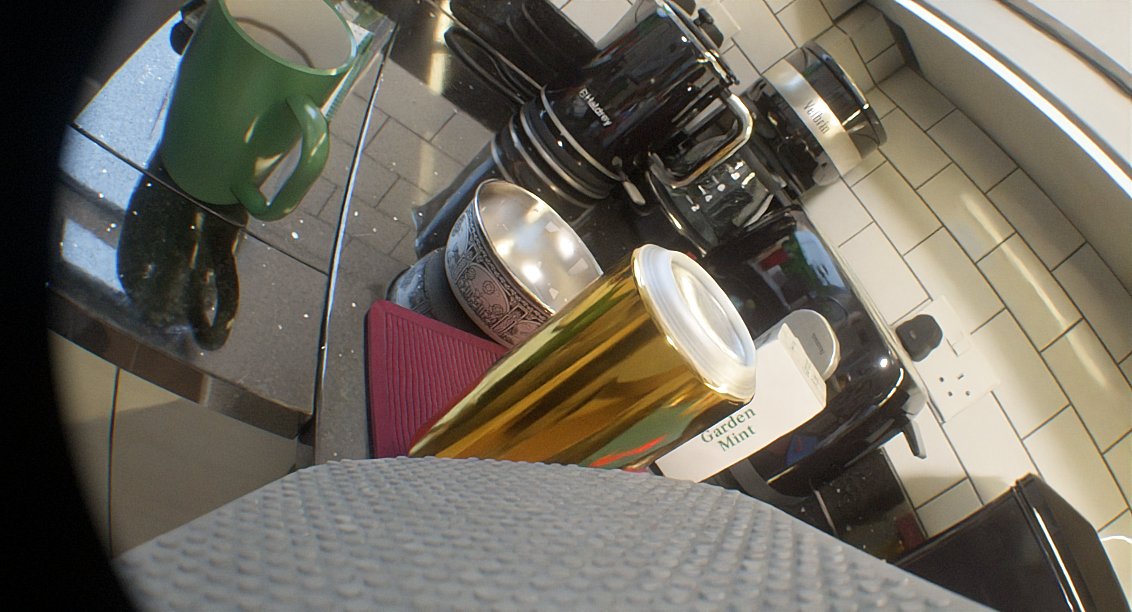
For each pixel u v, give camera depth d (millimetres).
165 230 173
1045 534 341
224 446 238
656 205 693
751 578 63
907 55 887
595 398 174
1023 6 390
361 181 324
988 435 586
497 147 530
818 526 610
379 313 272
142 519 267
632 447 181
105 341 132
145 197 167
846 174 860
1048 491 360
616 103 573
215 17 147
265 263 223
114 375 171
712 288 215
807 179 809
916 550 404
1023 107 544
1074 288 580
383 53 438
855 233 811
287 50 227
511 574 60
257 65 163
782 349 384
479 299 323
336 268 267
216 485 262
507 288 316
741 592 58
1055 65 364
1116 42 311
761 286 544
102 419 185
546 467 130
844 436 473
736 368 177
